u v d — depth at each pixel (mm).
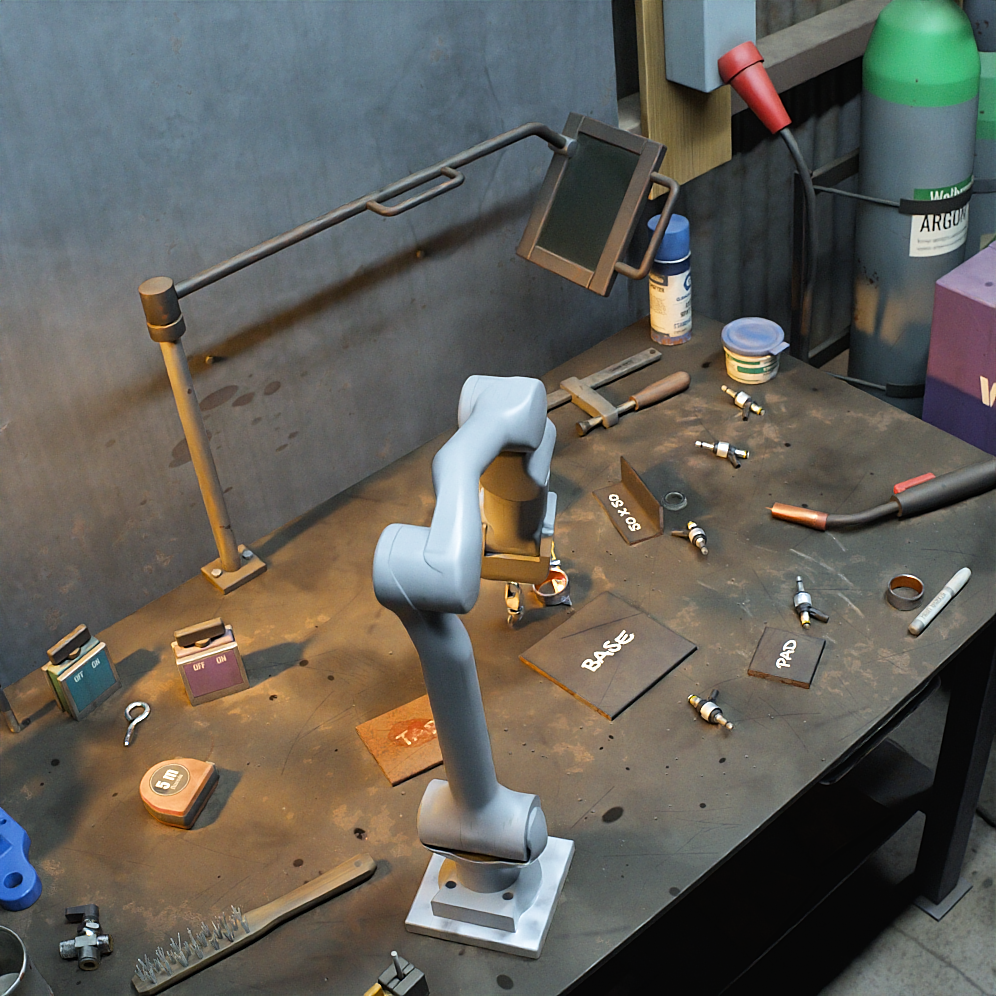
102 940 1366
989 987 2129
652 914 1358
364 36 1748
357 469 2083
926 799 2152
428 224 1964
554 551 1807
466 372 2147
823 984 2180
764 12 2413
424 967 1336
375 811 1500
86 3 1479
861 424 1951
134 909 1421
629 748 1534
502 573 1485
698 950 1987
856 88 2703
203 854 1473
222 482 1920
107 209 1616
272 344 1874
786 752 1503
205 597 1806
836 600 1680
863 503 1816
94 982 1351
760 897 2019
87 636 1633
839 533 1775
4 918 1422
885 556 1731
